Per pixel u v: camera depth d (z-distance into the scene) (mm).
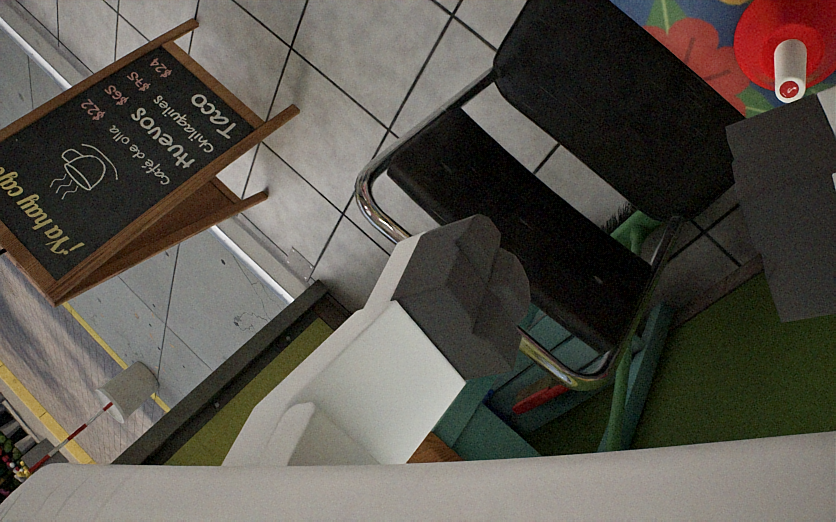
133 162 1536
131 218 1470
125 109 1596
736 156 57
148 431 1625
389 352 76
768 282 54
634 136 807
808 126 50
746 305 1127
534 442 1650
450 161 697
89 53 2247
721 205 1225
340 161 1800
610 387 1463
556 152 1386
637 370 1254
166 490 56
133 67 1662
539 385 1512
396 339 76
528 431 1675
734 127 58
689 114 747
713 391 1003
